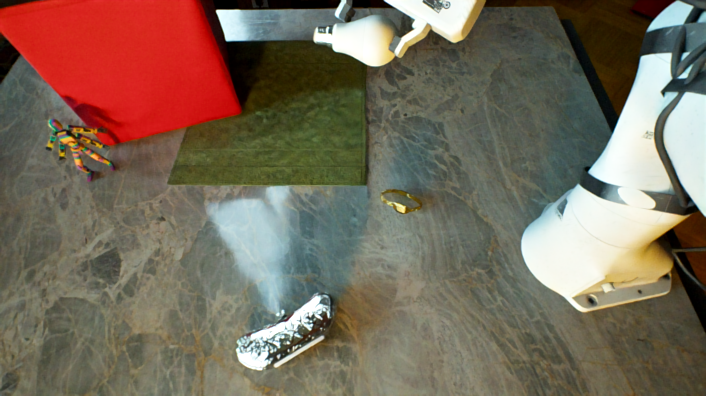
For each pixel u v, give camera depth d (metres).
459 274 0.612
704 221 1.659
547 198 0.685
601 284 0.560
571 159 0.730
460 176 0.712
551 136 0.761
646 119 0.397
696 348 0.551
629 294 0.583
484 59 0.883
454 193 0.693
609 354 0.548
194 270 0.620
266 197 0.692
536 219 0.663
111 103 0.679
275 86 0.840
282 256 0.631
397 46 0.451
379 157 0.737
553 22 0.953
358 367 0.542
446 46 0.909
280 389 0.528
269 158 0.736
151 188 0.704
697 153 0.311
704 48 0.324
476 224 0.659
